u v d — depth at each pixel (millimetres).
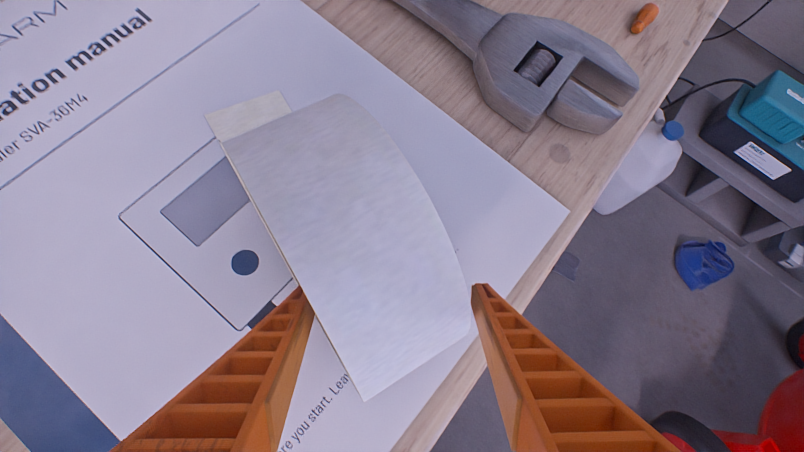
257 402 81
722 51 1482
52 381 163
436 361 183
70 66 208
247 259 188
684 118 1115
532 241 207
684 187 1234
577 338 1082
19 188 186
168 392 167
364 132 114
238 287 183
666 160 1001
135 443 71
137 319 174
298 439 167
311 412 171
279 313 116
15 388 161
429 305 113
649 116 246
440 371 182
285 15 234
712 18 279
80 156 194
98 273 178
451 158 217
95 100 204
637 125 242
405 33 243
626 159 1038
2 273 174
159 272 181
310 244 101
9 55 206
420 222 108
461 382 185
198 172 198
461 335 133
